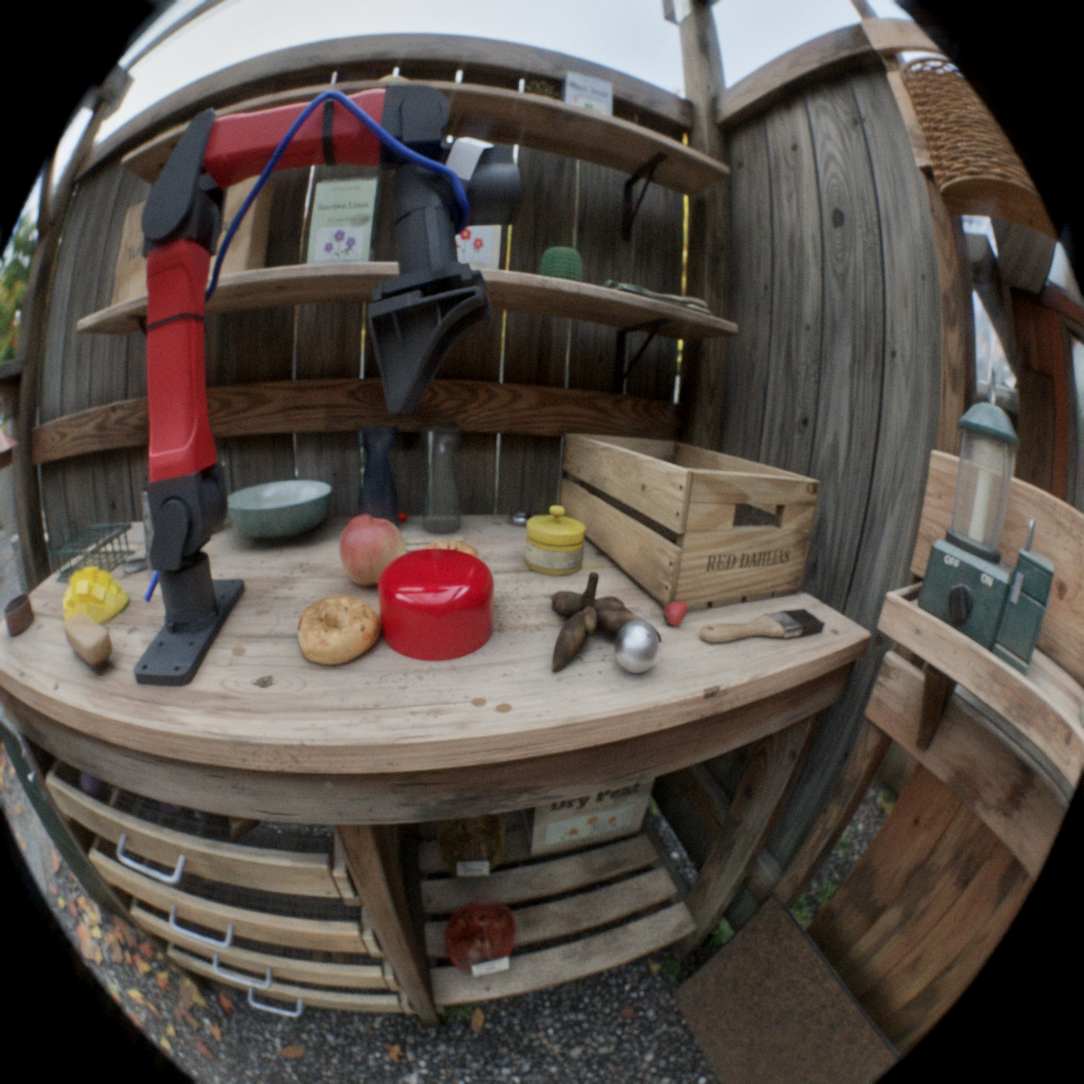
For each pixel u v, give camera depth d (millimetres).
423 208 291
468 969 565
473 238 584
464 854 741
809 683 406
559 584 528
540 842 825
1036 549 176
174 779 225
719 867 621
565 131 573
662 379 886
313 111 229
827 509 582
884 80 226
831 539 574
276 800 257
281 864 297
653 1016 548
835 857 849
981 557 203
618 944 628
